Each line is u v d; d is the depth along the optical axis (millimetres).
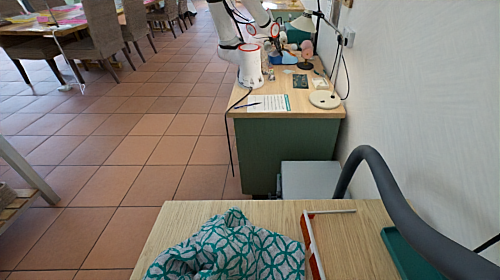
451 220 444
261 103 1034
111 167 1605
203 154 1733
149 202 1381
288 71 1343
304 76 1270
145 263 407
